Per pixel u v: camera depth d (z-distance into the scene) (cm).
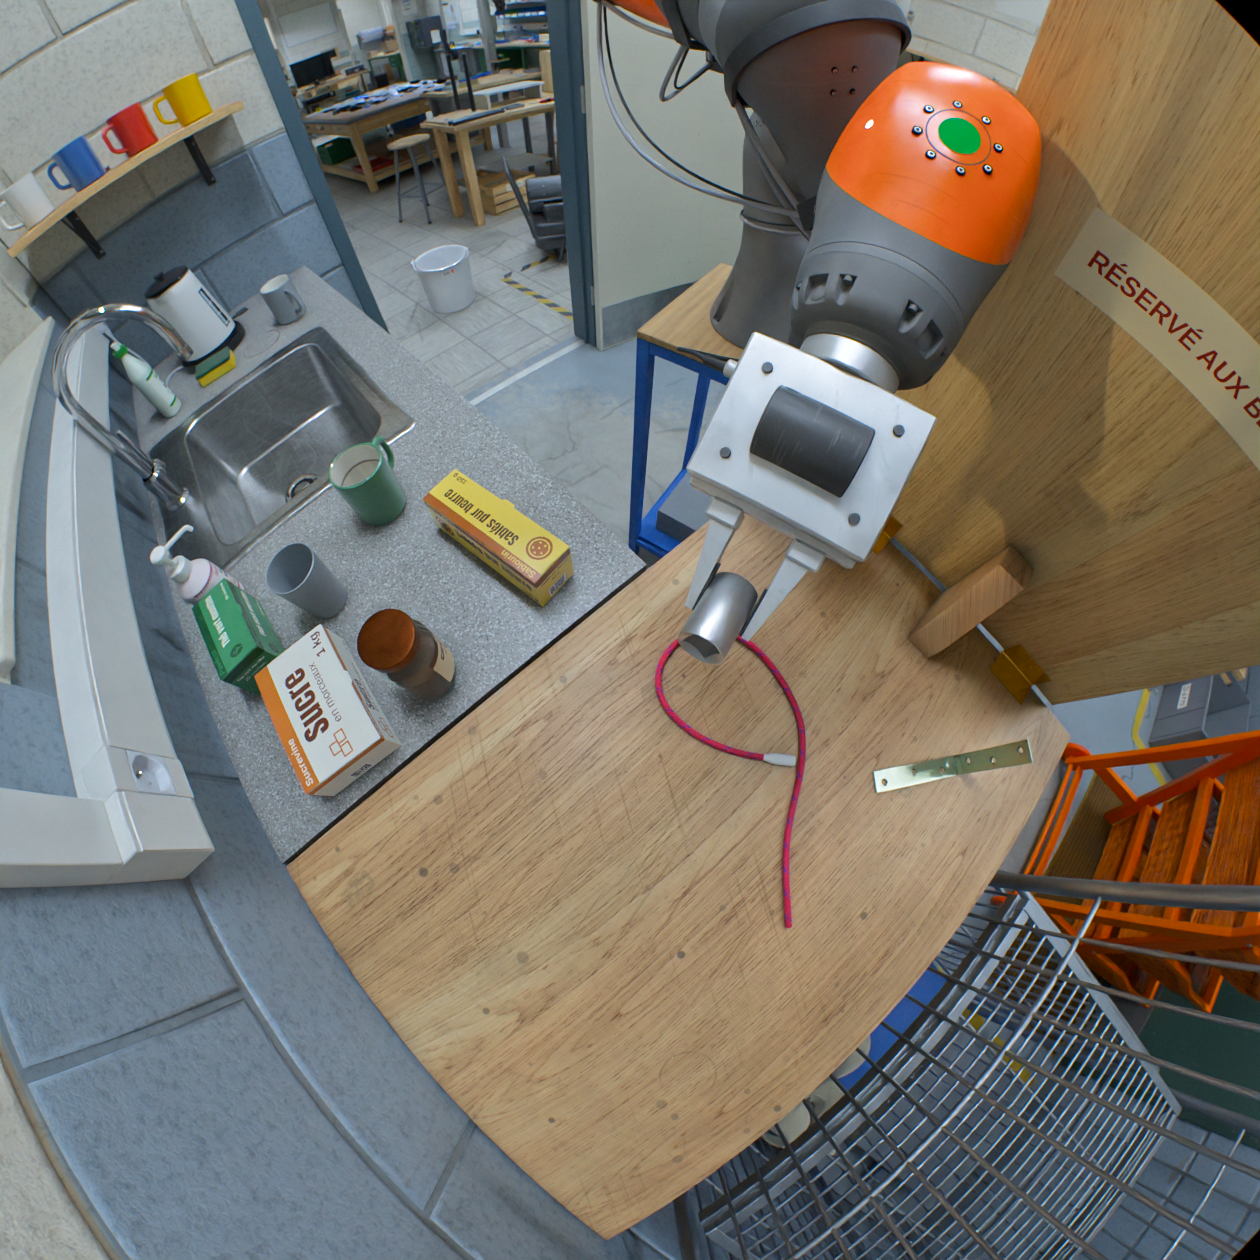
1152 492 23.4
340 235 96.2
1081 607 37.1
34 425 39.5
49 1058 11.1
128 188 50.9
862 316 18.6
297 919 41.8
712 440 23.7
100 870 21.9
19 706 23.6
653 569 58.4
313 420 94.2
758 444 22.0
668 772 49.7
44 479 38.7
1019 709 50.4
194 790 40.7
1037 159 12.2
